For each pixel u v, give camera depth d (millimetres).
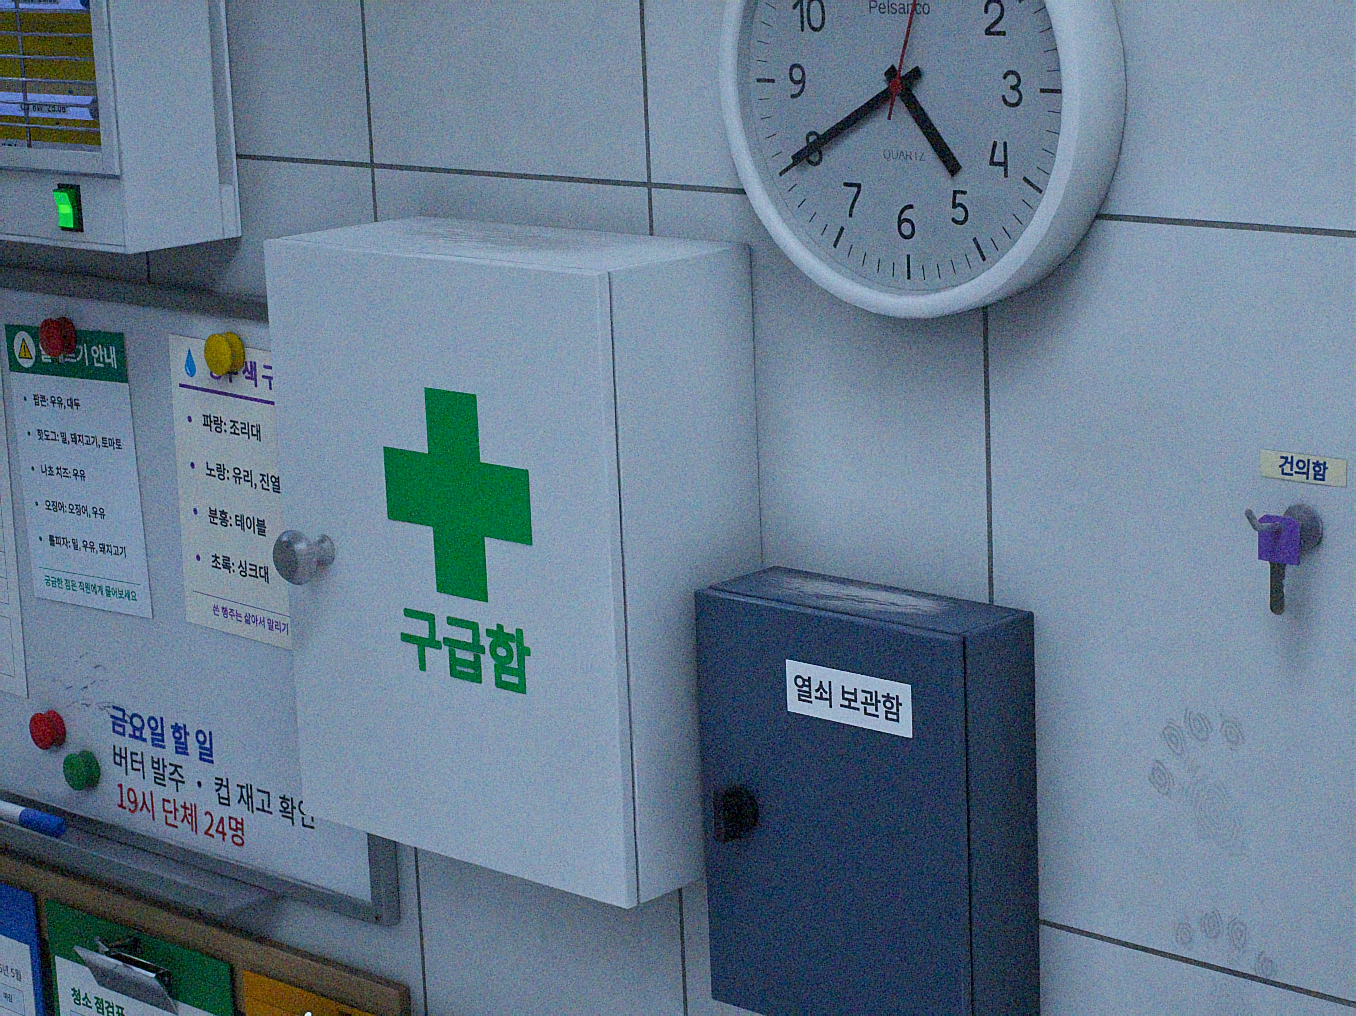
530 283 1713
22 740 2376
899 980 1695
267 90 2040
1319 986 1587
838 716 1688
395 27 1941
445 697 1832
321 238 1867
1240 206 1531
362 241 1845
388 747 1878
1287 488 1543
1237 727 1592
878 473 1730
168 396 2161
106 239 2035
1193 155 1545
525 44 1862
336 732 1911
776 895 1749
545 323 1711
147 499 2202
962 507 1693
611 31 1810
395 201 1972
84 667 2298
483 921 2047
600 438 1697
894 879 1683
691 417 1745
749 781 1747
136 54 2005
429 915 2085
